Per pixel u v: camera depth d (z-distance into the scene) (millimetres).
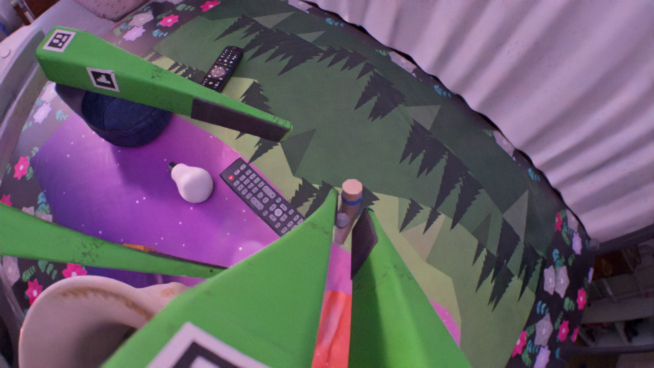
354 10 617
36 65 92
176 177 430
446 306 393
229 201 456
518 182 492
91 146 488
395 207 461
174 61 580
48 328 117
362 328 64
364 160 495
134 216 438
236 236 434
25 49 82
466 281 409
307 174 480
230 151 492
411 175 487
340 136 512
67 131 502
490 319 378
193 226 437
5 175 453
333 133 514
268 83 557
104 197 448
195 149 491
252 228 440
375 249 92
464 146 519
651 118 157
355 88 561
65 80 107
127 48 604
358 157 497
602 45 204
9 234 66
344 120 527
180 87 113
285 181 473
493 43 413
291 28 633
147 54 591
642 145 204
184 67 572
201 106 121
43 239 73
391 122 531
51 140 492
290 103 538
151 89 113
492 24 383
